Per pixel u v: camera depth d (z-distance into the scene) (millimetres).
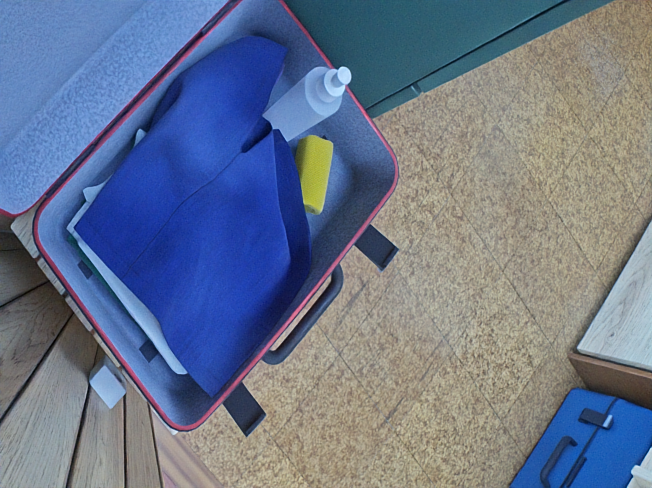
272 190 437
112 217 463
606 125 981
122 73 421
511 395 943
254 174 431
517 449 935
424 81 402
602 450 788
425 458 937
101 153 447
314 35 509
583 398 891
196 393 459
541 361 947
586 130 981
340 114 460
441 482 932
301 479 939
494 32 302
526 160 977
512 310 955
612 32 998
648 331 794
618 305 889
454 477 933
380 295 961
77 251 496
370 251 441
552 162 977
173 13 425
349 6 426
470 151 980
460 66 352
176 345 457
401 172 978
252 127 440
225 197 452
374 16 405
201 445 946
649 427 738
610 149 977
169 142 441
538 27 271
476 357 950
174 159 454
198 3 425
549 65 993
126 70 421
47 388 471
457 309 957
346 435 943
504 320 954
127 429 627
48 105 419
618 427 787
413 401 946
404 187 976
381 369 951
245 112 445
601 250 962
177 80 444
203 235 473
